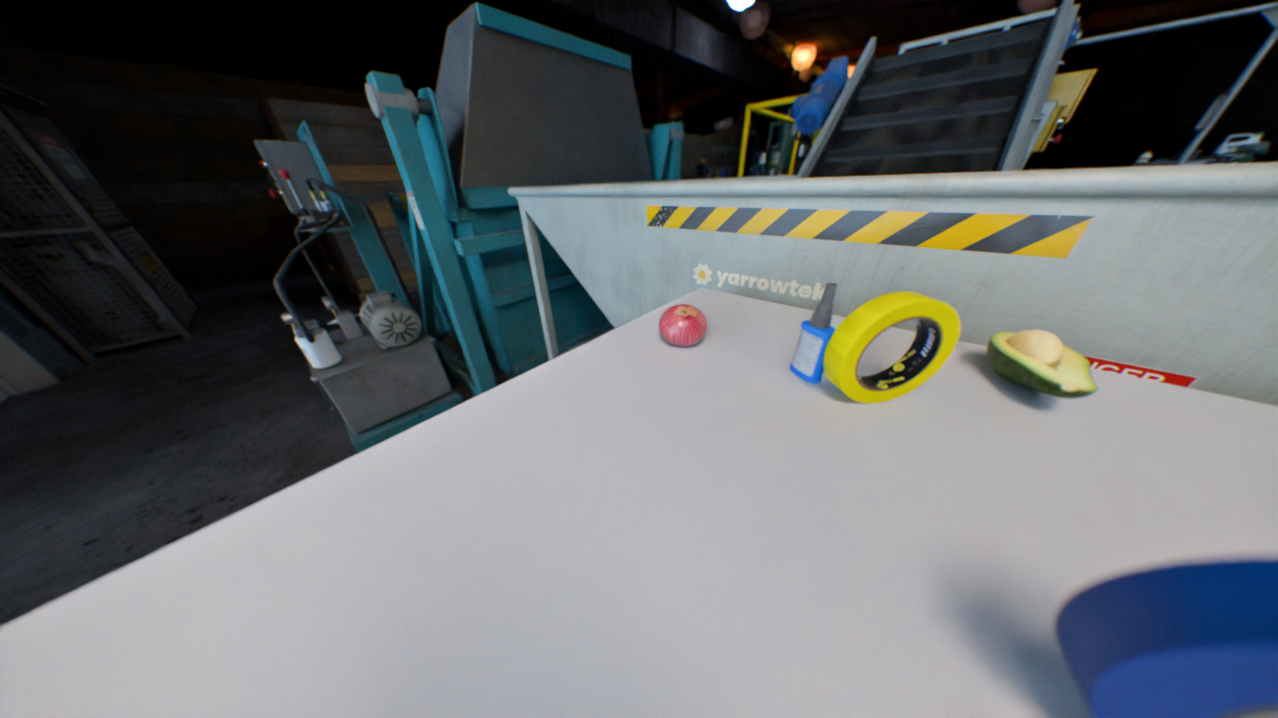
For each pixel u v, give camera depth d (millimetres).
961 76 1539
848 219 520
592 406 322
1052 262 397
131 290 2261
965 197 423
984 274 441
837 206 523
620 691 141
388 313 1275
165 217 3994
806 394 326
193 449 1419
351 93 4849
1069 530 196
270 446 1417
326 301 1392
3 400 1806
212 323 2825
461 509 224
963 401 307
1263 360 330
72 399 1812
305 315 2922
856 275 543
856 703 135
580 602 172
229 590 183
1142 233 348
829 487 229
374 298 1323
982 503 214
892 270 507
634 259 881
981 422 281
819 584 175
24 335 1930
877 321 261
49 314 2062
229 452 1394
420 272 1516
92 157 3539
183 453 1399
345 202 1593
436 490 239
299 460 1336
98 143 3540
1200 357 354
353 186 2830
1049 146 14092
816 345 324
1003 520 203
